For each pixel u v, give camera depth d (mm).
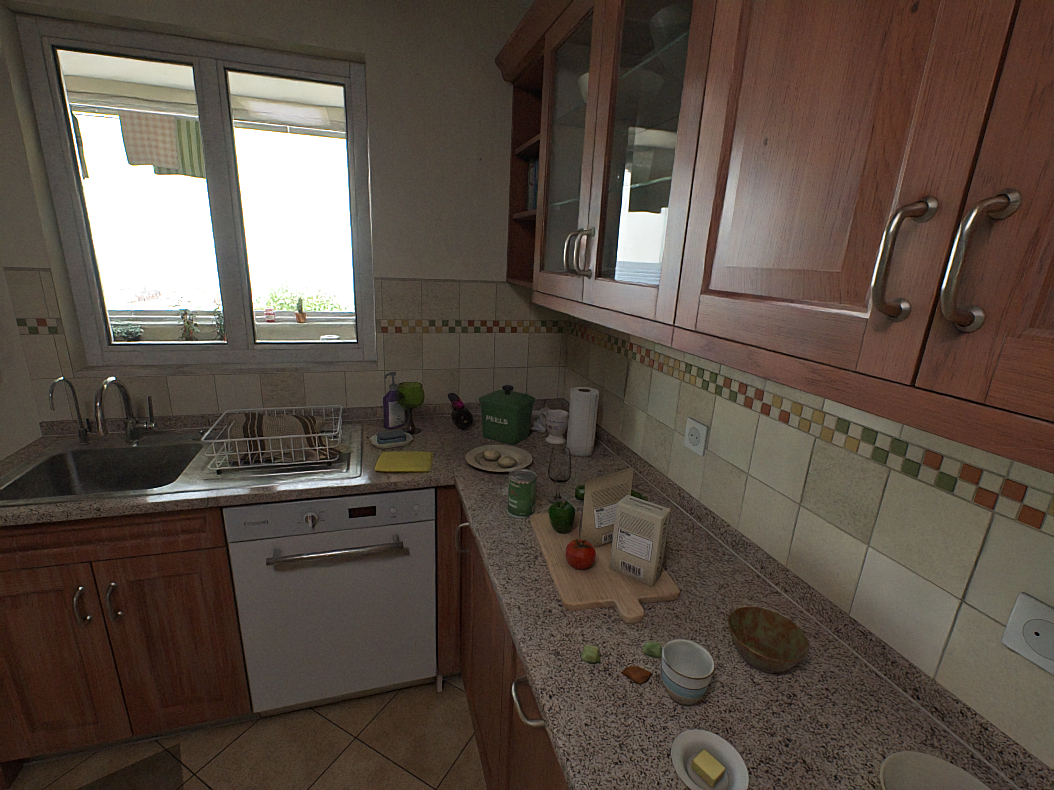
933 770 636
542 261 1503
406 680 1707
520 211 1914
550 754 829
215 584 1419
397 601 1605
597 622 930
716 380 1234
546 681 795
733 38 690
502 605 983
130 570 1338
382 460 1570
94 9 1412
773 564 1059
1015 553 663
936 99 449
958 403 444
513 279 1891
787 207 617
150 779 1458
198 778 1470
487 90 1779
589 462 1661
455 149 1804
